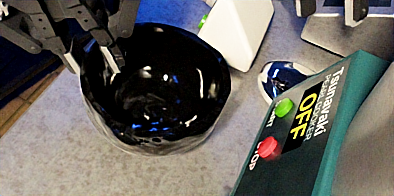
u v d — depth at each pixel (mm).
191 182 390
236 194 314
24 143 377
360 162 209
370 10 470
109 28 339
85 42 1650
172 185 384
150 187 378
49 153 377
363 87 296
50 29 319
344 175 225
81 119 406
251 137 434
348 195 212
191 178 392
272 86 448
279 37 537
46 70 1529
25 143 378
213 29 448
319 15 489
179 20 518
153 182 382
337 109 285
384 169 181
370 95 255
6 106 1404
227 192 391
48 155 376
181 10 530
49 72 1527
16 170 360
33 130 387
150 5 524
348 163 226
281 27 550
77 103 416
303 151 281
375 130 204
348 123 273
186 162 401
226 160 412
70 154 381
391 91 202
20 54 1551
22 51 1561
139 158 393
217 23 441
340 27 489
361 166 206
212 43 462
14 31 323
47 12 310
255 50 466
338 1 497
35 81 1490
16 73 1493
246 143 429
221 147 420
